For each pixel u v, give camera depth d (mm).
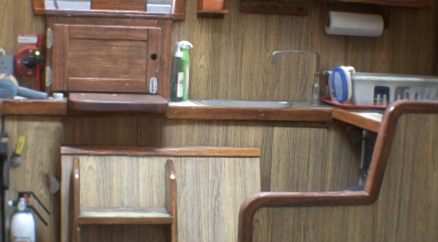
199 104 2726
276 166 2701
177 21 2922
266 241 1990
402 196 2056
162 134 2601
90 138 2551
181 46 2881
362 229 2044
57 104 2494
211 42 2960
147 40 2653
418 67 3156
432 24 3146
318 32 3045
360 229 2042
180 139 2616
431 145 2056
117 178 2483
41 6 2795
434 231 2093
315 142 2720
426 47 3153
